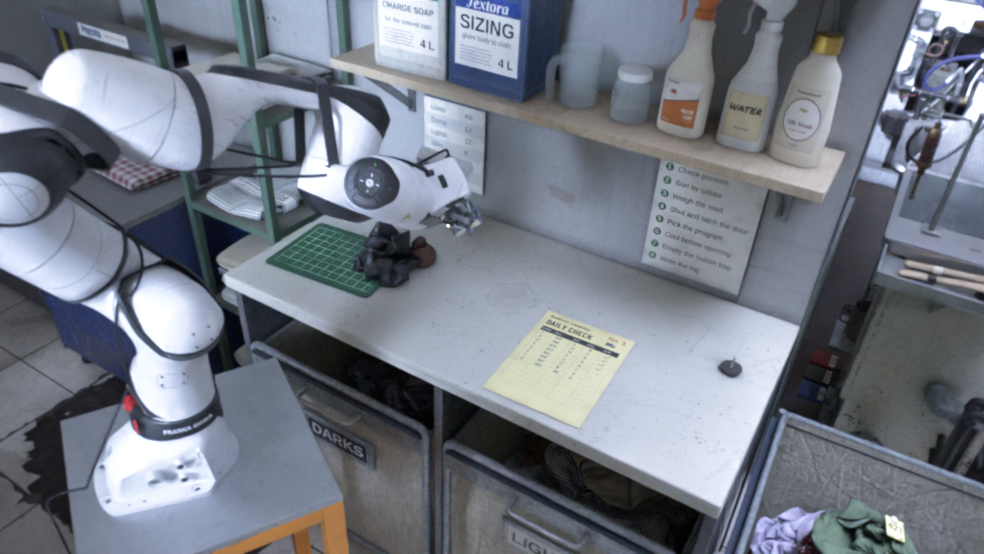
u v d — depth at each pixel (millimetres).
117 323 998
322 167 979
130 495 1146
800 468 1750
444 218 1149
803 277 1589
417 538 1847
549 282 1736
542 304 1662
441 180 1066
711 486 1252
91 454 1228
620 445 1319
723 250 1647
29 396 2507
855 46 1324
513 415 1388
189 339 970
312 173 987
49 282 880
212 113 836
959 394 2054
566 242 1887
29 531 2074
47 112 734
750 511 1462
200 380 1108
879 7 1276
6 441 2340
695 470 1279
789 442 1730
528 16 1441
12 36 2152
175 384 1073
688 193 1625
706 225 1639
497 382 1438
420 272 1745
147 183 2119
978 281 1738
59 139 732
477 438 1709
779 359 1541
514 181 1882
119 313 995
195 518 1135
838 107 1388
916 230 1891
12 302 2929
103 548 1084
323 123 956
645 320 1631
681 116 1413
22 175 710
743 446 1332
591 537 1449
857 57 1331
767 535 1692
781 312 1657
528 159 1826
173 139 809
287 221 2006
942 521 1627
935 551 1674
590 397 1417
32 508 2139
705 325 1627
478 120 1835
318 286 1678
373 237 1735
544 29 1515
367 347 1535
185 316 962
